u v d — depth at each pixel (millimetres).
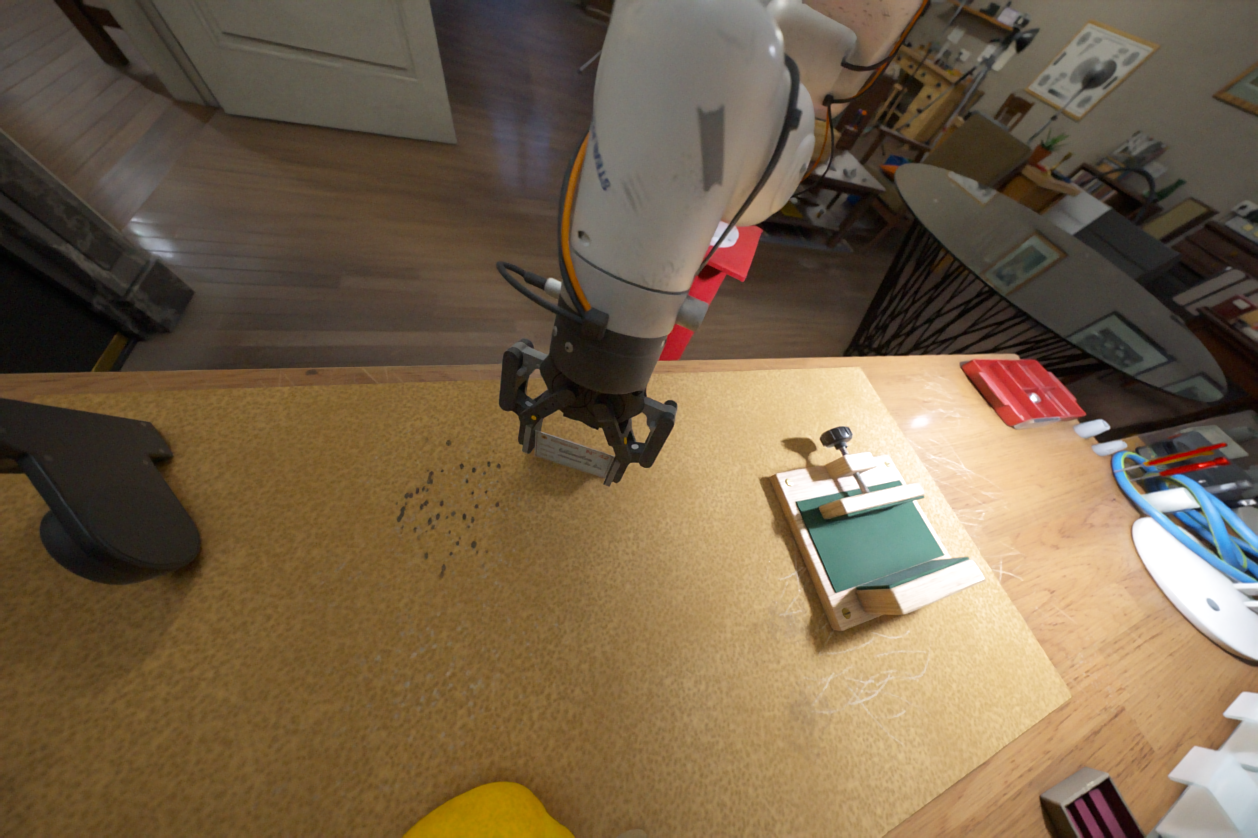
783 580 323
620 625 268
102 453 201
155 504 213
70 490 176
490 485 296
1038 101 4047
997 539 430
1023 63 4141
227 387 284
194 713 191
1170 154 3264
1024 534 448
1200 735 363
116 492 195
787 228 2510
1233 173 2985
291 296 1175
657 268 159
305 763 193
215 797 179
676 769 234
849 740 270
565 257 167
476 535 274
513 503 294
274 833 178
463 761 209
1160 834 208
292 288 1192
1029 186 2271
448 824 162
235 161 1420
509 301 1429
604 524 305
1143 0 3338
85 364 861
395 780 198
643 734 238
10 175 714
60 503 171
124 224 1147
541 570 273
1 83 1305
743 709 262
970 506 447
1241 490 661
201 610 212
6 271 741
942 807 267
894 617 334
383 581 243
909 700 298
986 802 277
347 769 196
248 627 214
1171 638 423
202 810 176
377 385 315
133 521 195
